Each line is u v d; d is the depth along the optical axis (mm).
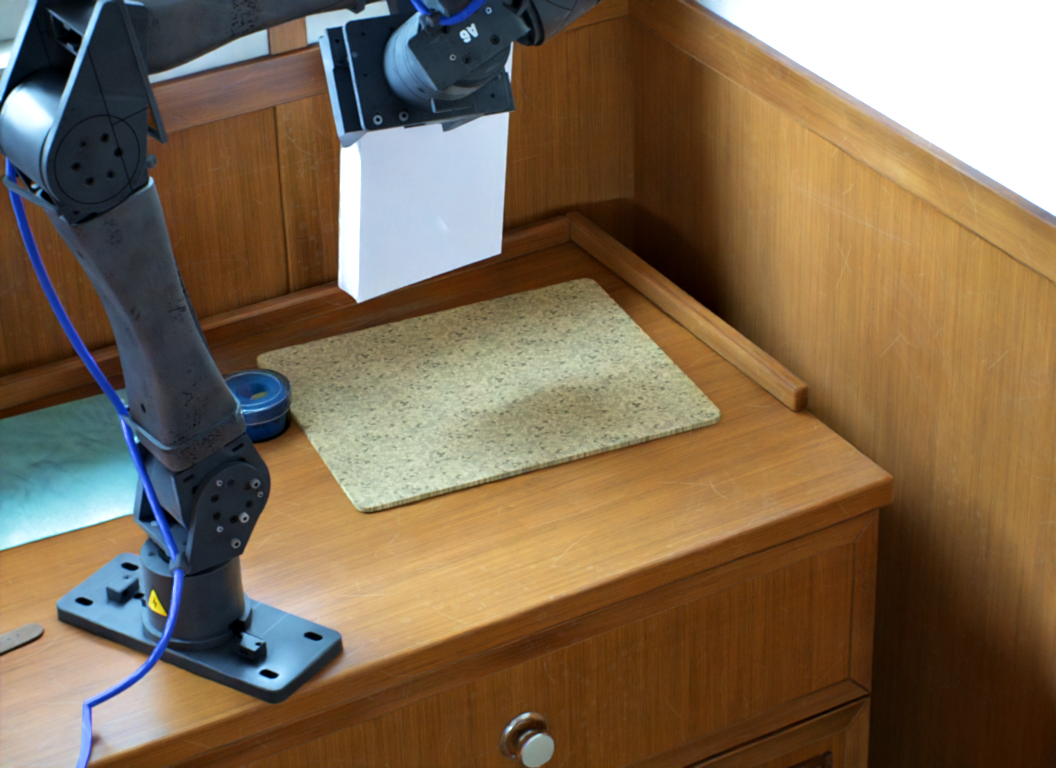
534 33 1675
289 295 2101
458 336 2071
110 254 1553
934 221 1874
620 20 2171
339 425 1963
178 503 1663
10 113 1531
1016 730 1961
